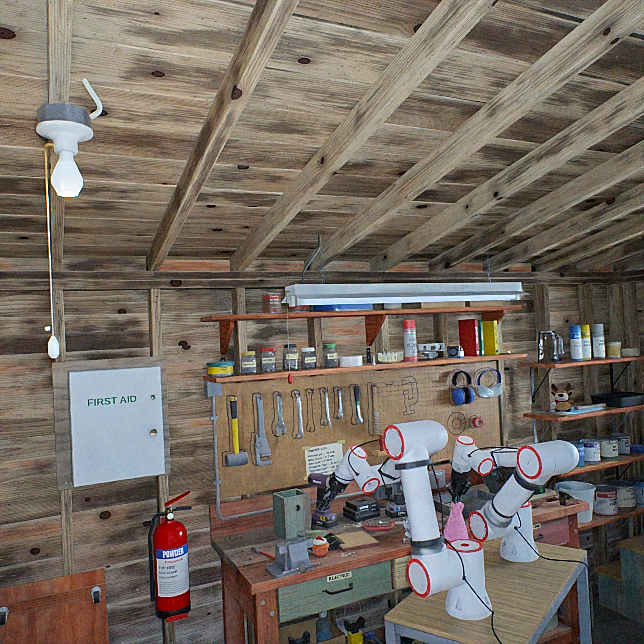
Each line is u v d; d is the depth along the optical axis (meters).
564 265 3.904
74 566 2.543
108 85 1.453
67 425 2.446
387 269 3.149
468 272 3.430
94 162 1.814
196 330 2.812
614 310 4.017
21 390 2.481
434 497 2.961
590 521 3.461
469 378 3.311
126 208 2.172
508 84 1.692
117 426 2.390
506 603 1.945
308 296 2.391
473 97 1.735
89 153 1.762
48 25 1.111
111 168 1.864
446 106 1.764
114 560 2.615
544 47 1.539
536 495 3.034
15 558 2.447
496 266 3.490
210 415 2.830
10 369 2.466
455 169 2.219
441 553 1.823
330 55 1.454
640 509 3.632
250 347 2.928
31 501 2.478
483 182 2.380
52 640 2.321
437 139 1.963
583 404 3.930
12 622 2.286
